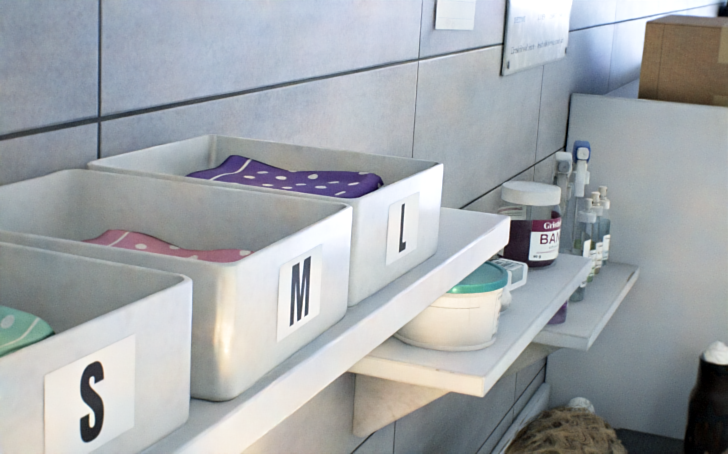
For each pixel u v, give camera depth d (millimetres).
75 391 391
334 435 1183
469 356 1151
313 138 1038
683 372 2054
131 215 649
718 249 1994
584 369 2119
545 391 2099
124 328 414
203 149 797
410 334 1170
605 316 1740
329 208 608
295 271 537
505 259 1427
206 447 464
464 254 779
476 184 1558
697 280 2016
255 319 502
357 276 629
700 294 2019
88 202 657
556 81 1933
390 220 664
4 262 491
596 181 2050
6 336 449
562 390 2141
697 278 2016
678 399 2066
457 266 767
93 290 475
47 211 640
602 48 2280
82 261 475
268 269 509
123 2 735
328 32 1038
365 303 644
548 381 2148
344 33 1072
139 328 423
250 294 494
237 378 492
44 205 636
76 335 388
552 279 1449
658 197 2015
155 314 431
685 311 2033
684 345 2045
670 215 2013
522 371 1979
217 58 857
